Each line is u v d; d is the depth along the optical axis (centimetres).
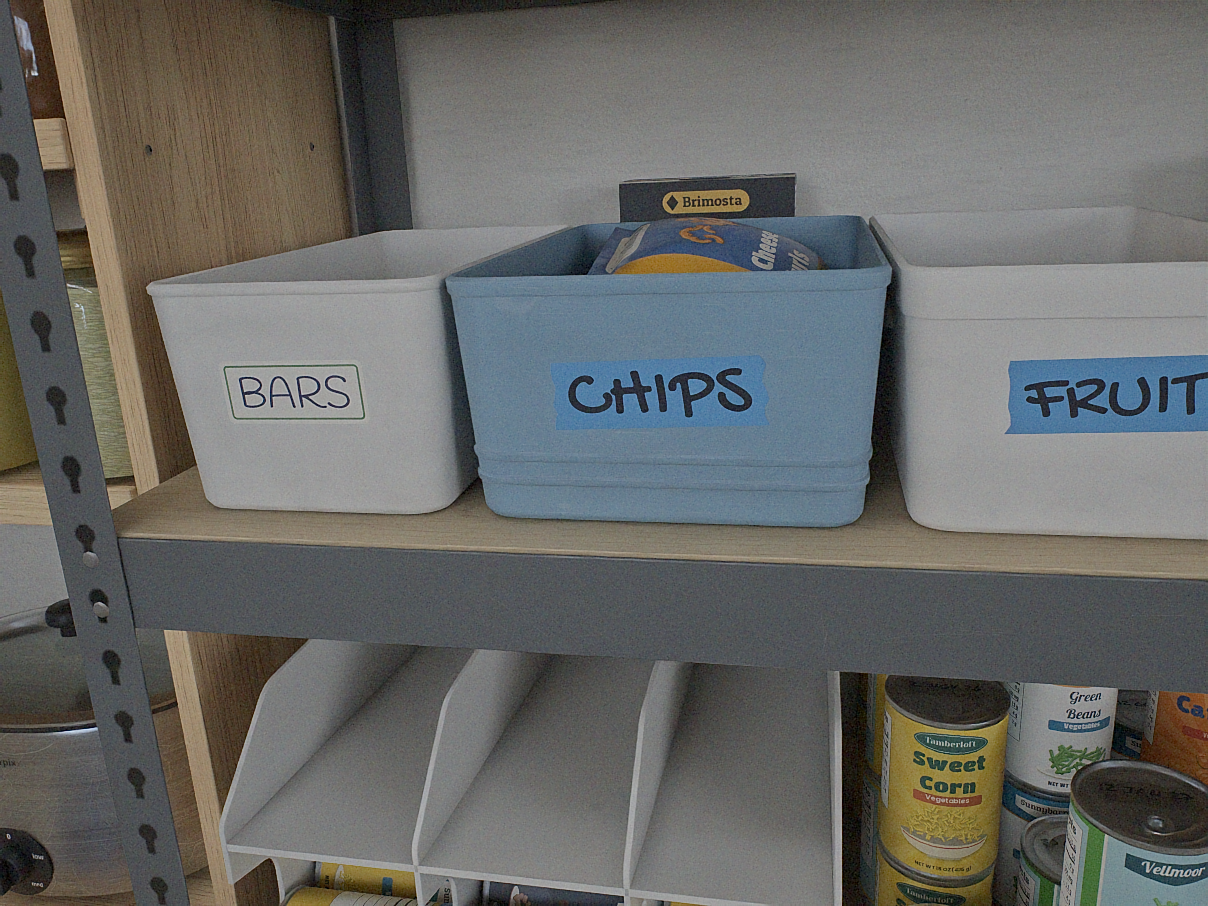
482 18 87.9
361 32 88.6
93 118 61.3
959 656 46.0
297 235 85.7
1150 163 80.4
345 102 87.1
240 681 78.2
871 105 83.4
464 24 88.3
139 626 55.5
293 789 67.4
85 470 52.9
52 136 61.4
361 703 79.6
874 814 73.7
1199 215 80.7
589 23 86.1
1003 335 44.6
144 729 57.4
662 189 80.1
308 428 53.6
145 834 59.7
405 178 91.6
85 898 91.9
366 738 74.2
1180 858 48.4
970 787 60.5
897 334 52.0
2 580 118.2
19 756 85.6
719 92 85.6
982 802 61.0
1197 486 45.1
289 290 50.8
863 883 76.7
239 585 53.3
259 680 80.9
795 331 46.4
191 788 90.3
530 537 50.8
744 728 74.1
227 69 75.1
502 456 51.7
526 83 88.7
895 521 50.5
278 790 67.3
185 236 70.4
